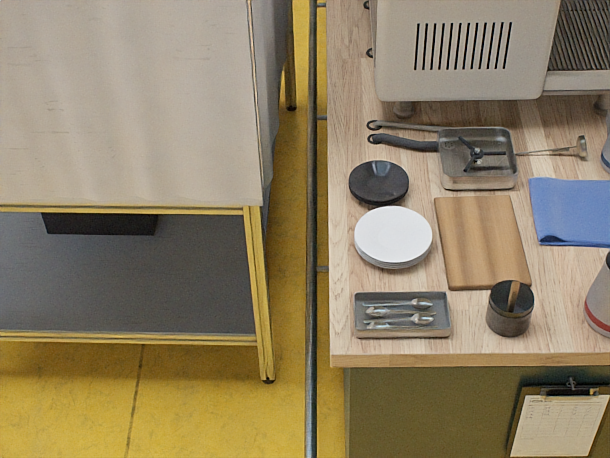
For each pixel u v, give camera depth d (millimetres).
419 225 1767
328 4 2338
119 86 1890
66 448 2540
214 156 2009
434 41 1833
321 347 2751
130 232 2750
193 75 1853
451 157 1921
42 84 1890
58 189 2108
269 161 2105
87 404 2635
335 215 1833
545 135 1980
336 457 2502
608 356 1604
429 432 1786
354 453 1844
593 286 1606
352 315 1662
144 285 2626
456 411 1732
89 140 1986
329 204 1854
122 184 2093
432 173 1908
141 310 2565
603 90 1950
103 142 1995
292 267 2968
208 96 1890
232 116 1935
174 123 1957
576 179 1886
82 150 2008
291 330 2796
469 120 2019
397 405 1719
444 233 1774
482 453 1840
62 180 2085
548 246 1764
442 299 1674
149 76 1870
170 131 1976
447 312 1635
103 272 2663
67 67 1851
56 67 1855
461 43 1836
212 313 2552
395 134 1994
